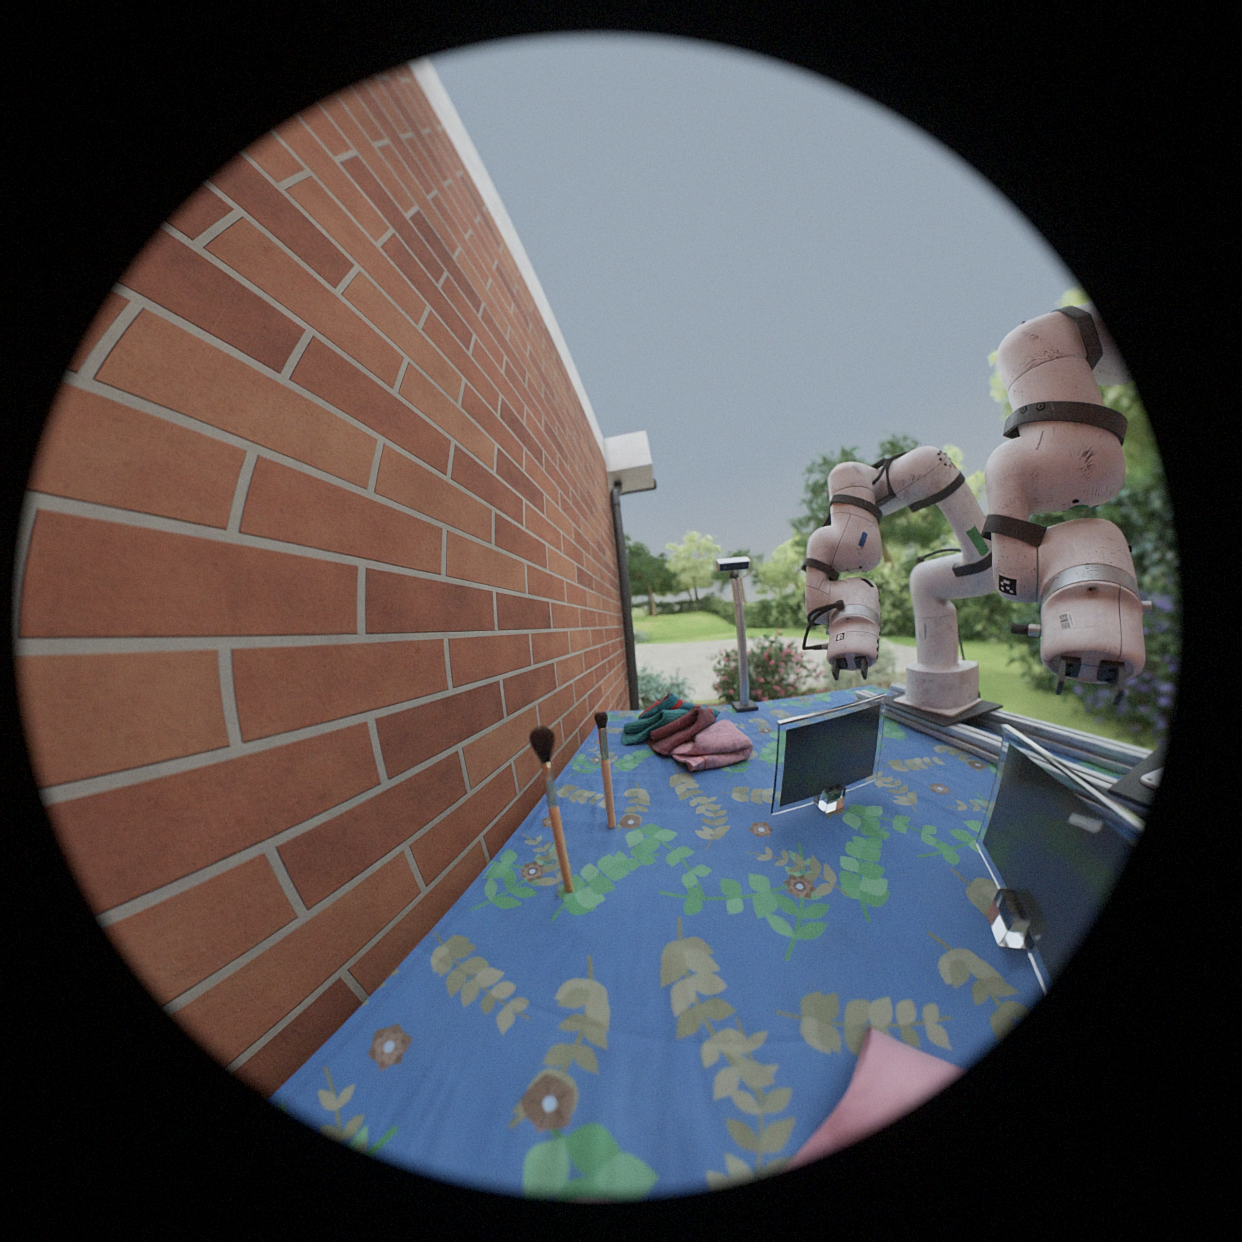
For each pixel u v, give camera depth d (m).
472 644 0.348
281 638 0.121
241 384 0.065
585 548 0.998
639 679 2.961
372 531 0.204
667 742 0.441
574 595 0.816
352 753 0.161
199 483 0.060
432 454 0.278
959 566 0.208
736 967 0.084
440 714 0.273
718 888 0.155
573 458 0.945
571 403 0.988
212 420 0.056
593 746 0.510
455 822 0.252
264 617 0.110
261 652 0.106
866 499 0.277
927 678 0.270
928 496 0.214
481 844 0.281
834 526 0.323
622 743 0.513
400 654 0.232
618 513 1.636
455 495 0.326
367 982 0.076
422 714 0.247
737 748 0.366
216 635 0.077
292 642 0.129
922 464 0.199
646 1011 0.067
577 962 0.104
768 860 0.170
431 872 0.194
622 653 1.613
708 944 0.106
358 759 0.165
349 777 0.152
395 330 0.180
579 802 0.320
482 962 0.098
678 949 0.107
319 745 0.135
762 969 0.077
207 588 0.072
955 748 0.186
